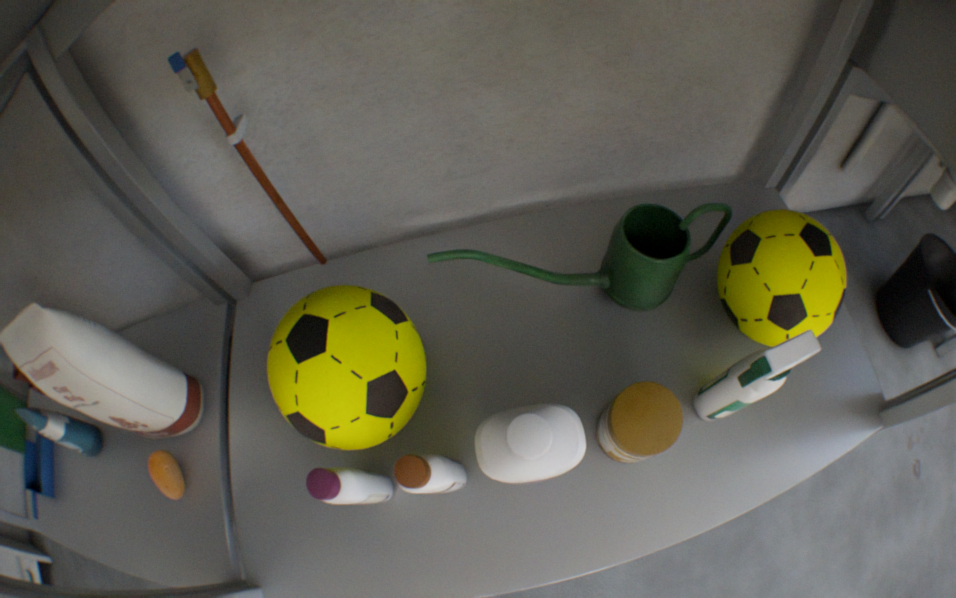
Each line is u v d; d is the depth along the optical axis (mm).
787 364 299
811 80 482
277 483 445
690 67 505
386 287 595
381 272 608
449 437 490
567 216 659
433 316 572
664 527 432
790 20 424
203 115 348
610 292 570
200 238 457
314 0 295
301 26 316
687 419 499
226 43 286
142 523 368
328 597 374
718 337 555
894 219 1025
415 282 599
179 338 546
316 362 335
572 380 527
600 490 458
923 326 673
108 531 334
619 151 648
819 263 390
